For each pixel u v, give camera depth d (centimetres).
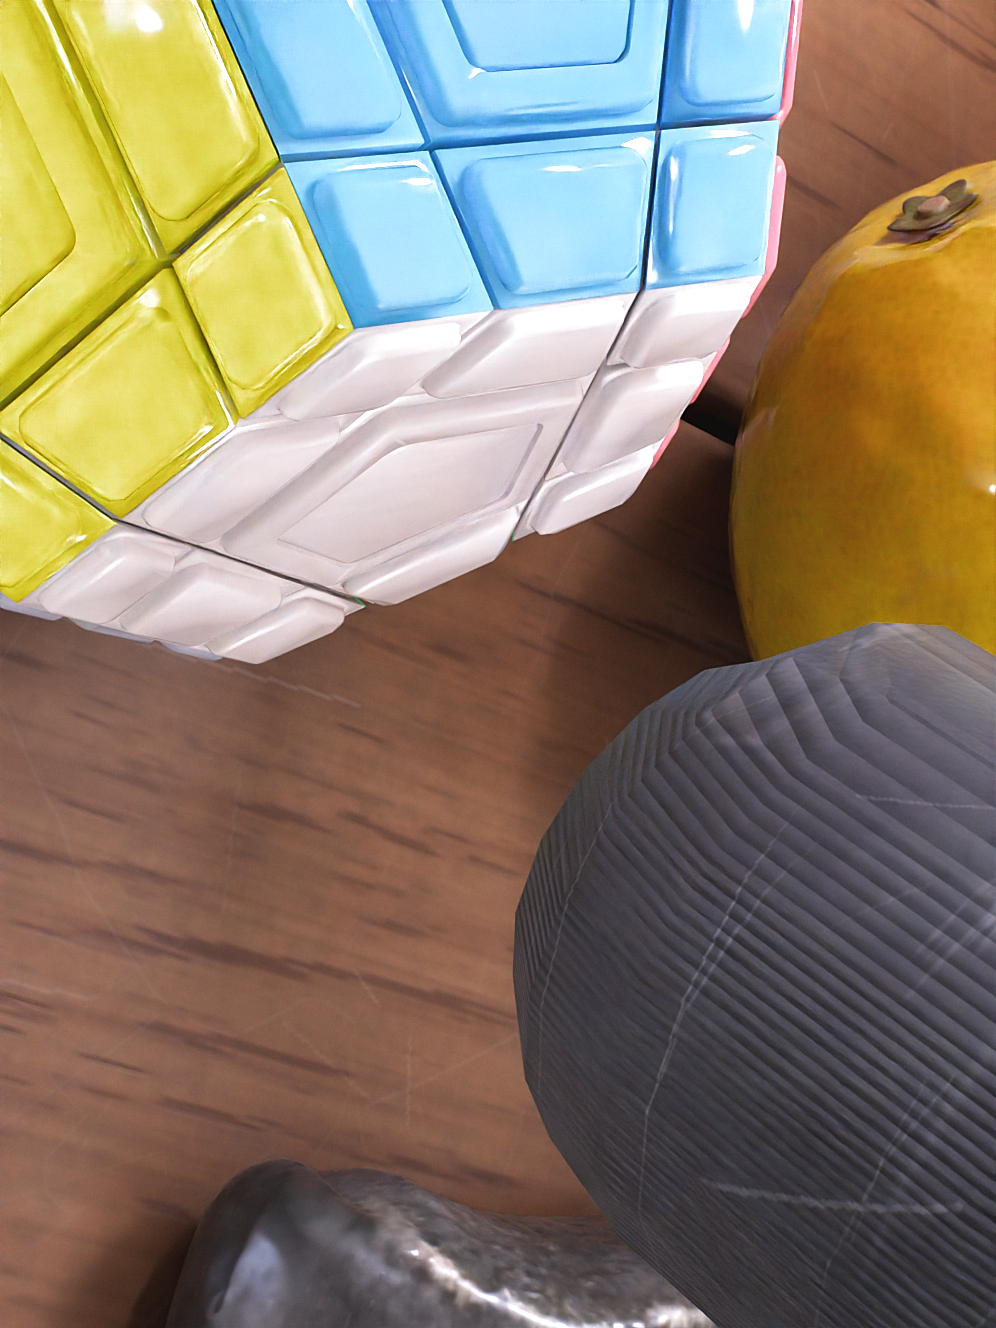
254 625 18.3
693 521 25.2
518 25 15.1
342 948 22.8
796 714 8.8
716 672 9.4
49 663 21.2
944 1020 7.9
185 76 14.2
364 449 16.0
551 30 15.3
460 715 23.6
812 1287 8.1
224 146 14.3
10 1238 21.0
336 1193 21.2
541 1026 9.0
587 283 15.5
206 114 14.2
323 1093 22.7
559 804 24.3
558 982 8.9
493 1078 23.8
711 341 16.7
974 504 21.1
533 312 15.4
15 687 21.0
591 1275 21.9
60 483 15.8
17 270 15.1
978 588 21.2
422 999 23.3
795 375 22.4
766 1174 8.2
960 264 21.6
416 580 18.6
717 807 8.6
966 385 21.2
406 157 14.8
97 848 21.4
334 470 16.1
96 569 16.0
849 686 8.9
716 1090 8.3
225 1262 20.8
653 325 16.1
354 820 22.9
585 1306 21.5
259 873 22.3
